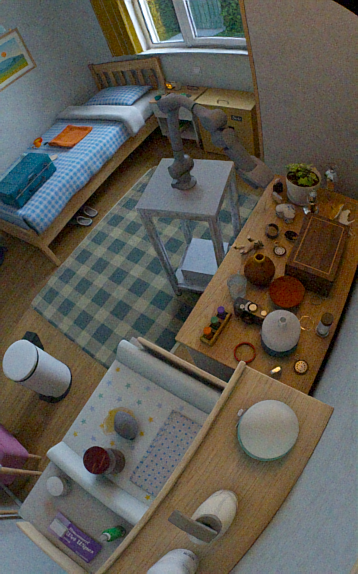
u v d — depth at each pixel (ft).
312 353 3.121
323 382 2.604
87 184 8.288
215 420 1.534
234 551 1.170
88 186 8.350
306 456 1.327
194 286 6.632
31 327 7.815
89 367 6.874
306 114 3.432
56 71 8.506
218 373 4.109
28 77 7.804
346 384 1.396
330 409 1.402
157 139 10.406
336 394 1.563
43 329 7.685
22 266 9.000
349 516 0.449
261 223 4.064
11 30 6.299
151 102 8.497
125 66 8.738
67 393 6.671
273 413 1.198
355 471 0.596
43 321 7.803
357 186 3.897
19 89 7.813
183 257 7.052
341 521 0.469
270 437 1.153
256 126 7.714
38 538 2.507
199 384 2.952
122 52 7.955
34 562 3.729
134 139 8.991
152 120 9.233
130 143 8.933
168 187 4.846
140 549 1.272
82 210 9.234
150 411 3.067
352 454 0.706
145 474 2.748
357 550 0.329
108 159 8.262
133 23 6.797
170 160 5.182
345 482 0.618
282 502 1.246
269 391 1.533
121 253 8.172
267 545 0.913
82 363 6.964
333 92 2.870
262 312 3.235
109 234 8.618
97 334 7.203
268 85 3.362
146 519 1.315
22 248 9.404
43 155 7.326
